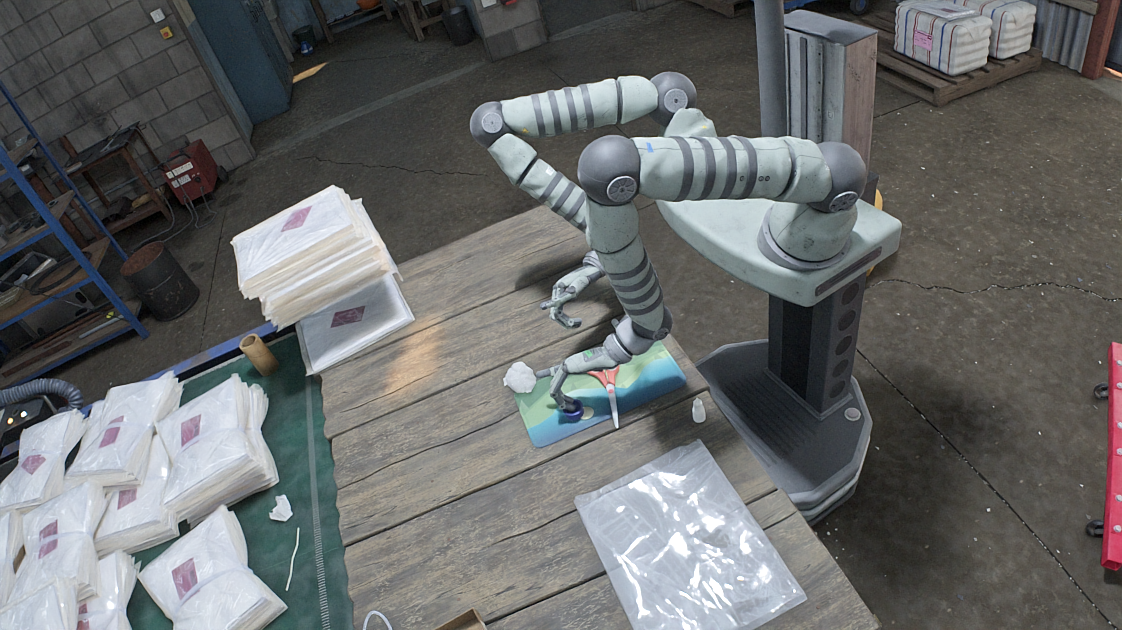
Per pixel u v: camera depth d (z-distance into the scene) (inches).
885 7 177.86
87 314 141.36
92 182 182.51
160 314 138.05
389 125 191.69
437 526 46.26
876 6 179.67
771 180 36.23
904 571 63.99
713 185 35.42
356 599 43.11
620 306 59.14
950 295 90.57
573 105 50.58
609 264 39.41
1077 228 93.41
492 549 43.83
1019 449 69.94
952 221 102.18
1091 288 83.89
